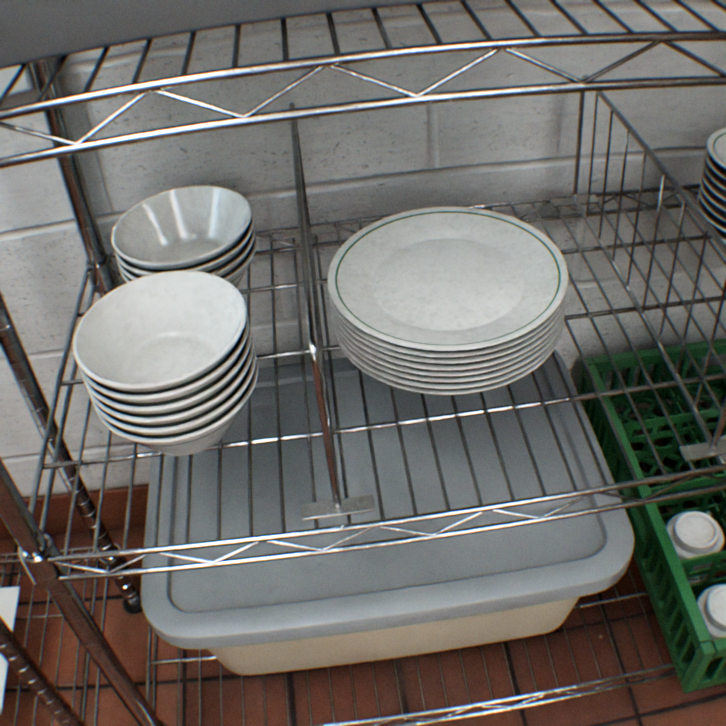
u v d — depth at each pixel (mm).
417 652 955
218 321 716
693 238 933
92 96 400
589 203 989
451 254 825
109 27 440
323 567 860
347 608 814
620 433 1081
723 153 876
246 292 910
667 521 1071
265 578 853
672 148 1017
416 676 1133
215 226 894
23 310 1060
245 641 809
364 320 739
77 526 1349
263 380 1077
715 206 903
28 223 976
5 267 1012
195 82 404
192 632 801
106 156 934
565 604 908
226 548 885
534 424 993
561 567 831
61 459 1005
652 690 1079
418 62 908
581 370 1202
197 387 635
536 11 880
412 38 888
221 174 971
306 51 884
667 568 926
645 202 1068
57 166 932
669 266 1145
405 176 1005
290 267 1072
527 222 1026
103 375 662
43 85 806
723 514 1045
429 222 858
